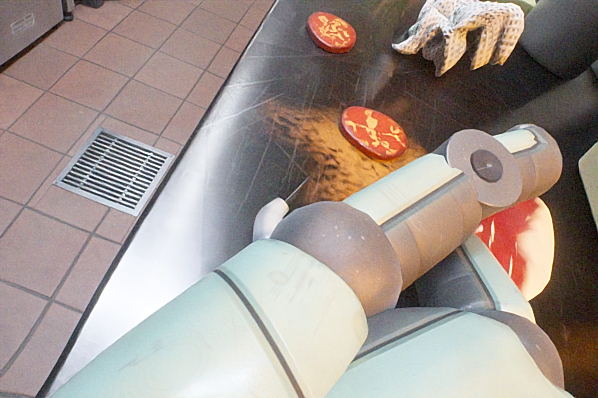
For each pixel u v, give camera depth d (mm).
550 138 81
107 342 112
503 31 228
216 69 1569
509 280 64
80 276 956
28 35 1244
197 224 144
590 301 194
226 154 167
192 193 150
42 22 1284
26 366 807
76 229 1018
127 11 1591
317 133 195
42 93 1219
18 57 1266
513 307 56
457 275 67
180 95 1421
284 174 172
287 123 192
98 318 114
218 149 167
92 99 1276
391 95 238
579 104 341
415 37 257
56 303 901
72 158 1130
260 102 193
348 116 202
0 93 1163
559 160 80
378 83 240
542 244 197
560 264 202
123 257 128
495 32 229
